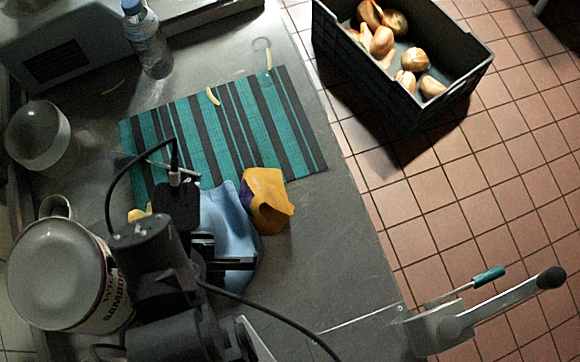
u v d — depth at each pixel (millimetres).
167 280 381
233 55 887
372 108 1854
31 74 794
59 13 704
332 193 796
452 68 1881
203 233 530
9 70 756
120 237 395
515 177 1757
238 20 915
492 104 1863
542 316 1576
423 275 1639
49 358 650
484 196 1733
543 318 1573
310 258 761
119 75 878
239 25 911
